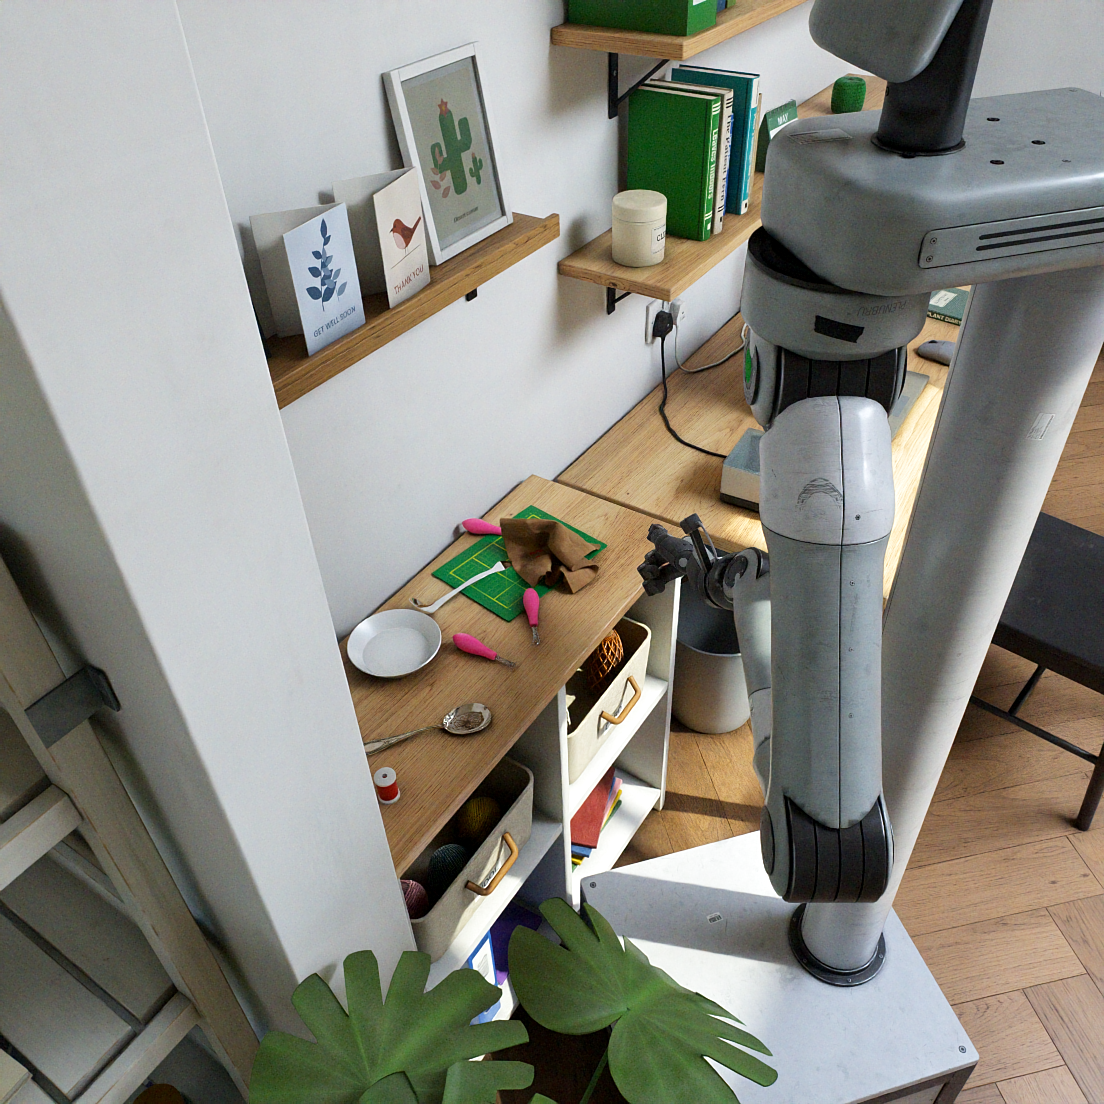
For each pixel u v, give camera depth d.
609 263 1.622
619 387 2.006
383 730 1.316
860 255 0.680
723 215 1.771
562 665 1.400
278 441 0.626
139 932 0.991
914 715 1.131
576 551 1.522
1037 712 2.325
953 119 0.687
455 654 1.423
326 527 1.360
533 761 1.560
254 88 1.017
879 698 0.803
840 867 0.784
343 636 1.483
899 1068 1.429
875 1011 1.494
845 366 0.771
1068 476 3.061
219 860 0.788
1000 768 2.202
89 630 0.642
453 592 1.516
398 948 1.035
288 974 0.878
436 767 1.265
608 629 1.471
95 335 0.491
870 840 0.784
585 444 1.962
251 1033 1.029
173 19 0.469
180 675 0.623
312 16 1.048
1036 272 0.708
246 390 0.588
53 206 0.450
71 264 0.467
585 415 1.918
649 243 1.581
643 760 2.060
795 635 0.794
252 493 0.622
